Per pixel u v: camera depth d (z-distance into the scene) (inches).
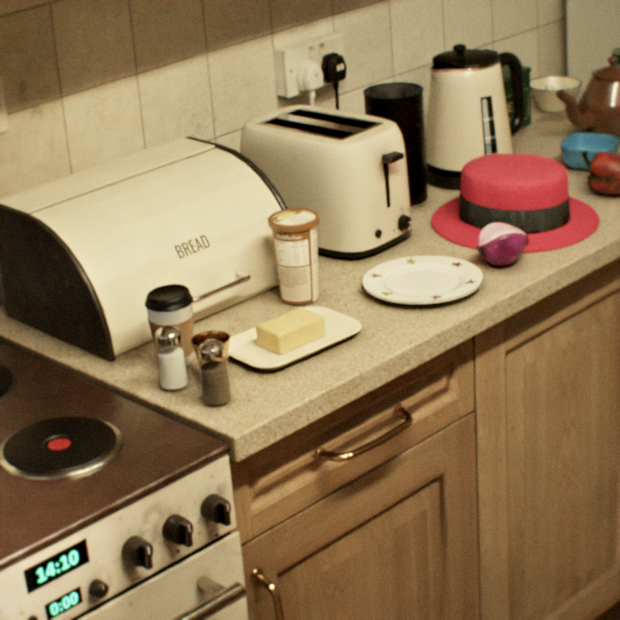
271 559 81.07
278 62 103.71
